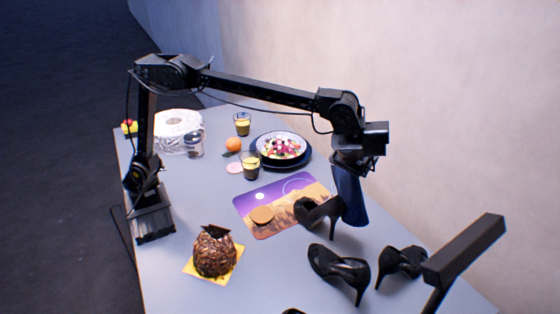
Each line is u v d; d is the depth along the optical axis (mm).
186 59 687
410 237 970
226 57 2276
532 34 609
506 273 794
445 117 827
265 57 1697
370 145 634
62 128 2947
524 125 665
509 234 759
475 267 871
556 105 606
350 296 804
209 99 3084
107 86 3828
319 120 1385
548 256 694
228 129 1528
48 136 2822
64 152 2609
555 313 714
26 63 4525
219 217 1033
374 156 653
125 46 5336
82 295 1550
